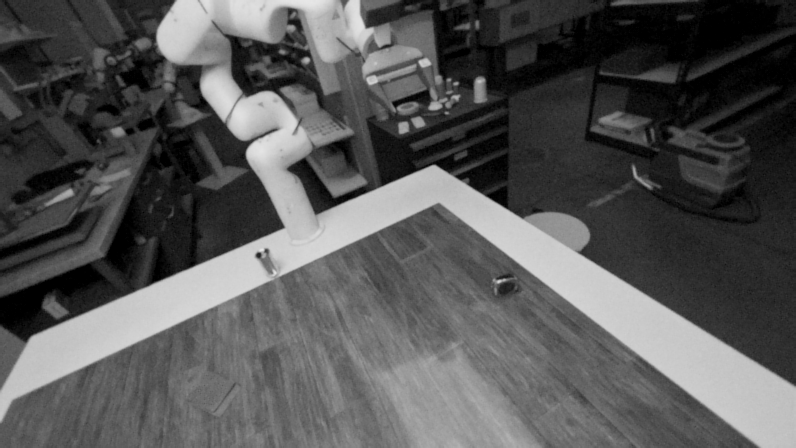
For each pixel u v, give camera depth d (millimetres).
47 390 741
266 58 3312
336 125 2051
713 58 2330
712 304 1499
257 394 631
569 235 1552
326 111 2348
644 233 1914
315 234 1001
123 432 624
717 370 510
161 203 2310
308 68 1770
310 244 983
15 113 2461
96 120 2911
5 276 1320
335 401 590
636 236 1908
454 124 1519
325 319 743
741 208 1918
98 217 1605
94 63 2890
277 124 898
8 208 1984
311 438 548
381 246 909
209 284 928
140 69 4618
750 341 1345
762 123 2560
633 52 2420
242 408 614
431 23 1752
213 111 6900
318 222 1051
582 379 537
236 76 8963
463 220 928
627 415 486
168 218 2312
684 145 1961
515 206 2352
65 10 4240
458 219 936
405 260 845
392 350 648
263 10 676
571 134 3030
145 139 2675
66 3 4373
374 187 2068
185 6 671
